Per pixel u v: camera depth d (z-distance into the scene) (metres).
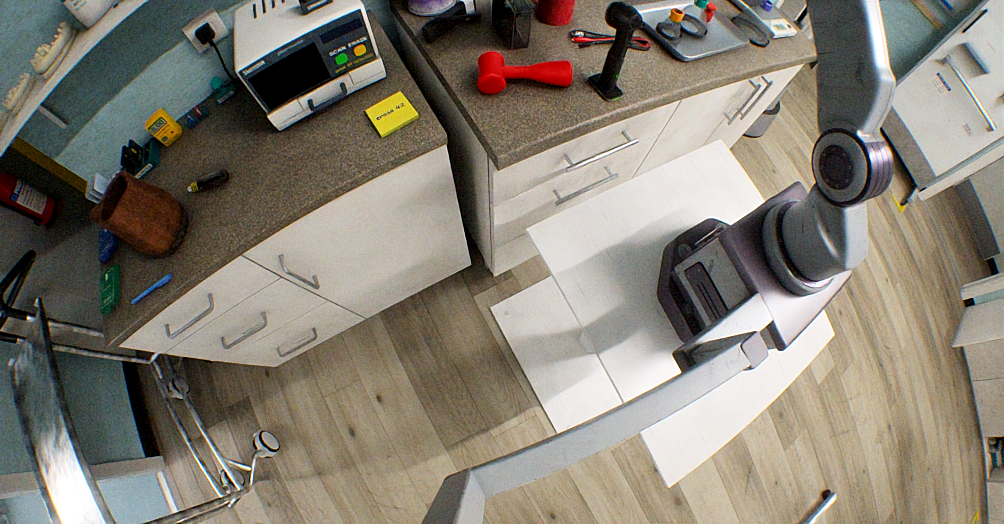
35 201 0.723
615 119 0.627
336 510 1.201
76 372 0.872
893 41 1.323
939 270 1.525
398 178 0.659
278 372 1.344
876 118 0.201
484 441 1.298
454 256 1.195
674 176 0.634
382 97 0.620
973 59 0.706
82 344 0.956
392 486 1.241
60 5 0.208
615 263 0.587
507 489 0.225
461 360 1.377
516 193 0.788
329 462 1.256
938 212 1.674
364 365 1.364
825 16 0.196
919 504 1.072
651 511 1.217
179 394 1.214
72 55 0.237
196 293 0.581
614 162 0.897
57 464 0.378
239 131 0.608
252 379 1.331
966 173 1.176
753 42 0.690
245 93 0.638
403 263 1.033
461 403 1.335
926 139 1.318
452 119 0.735
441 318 1.418
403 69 0.640
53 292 0.851
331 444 1.276
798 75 1.909
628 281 0.579
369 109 0.602
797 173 1.652
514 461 0.232
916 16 1.026
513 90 0.612
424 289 1.447
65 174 0.877
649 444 0.511
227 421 1.274
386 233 0.825
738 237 0.371
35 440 0.382
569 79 0.582
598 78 0.616
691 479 1.248
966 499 0.996
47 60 0.211
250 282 0.674
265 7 0.464
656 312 0.566
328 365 1.360
